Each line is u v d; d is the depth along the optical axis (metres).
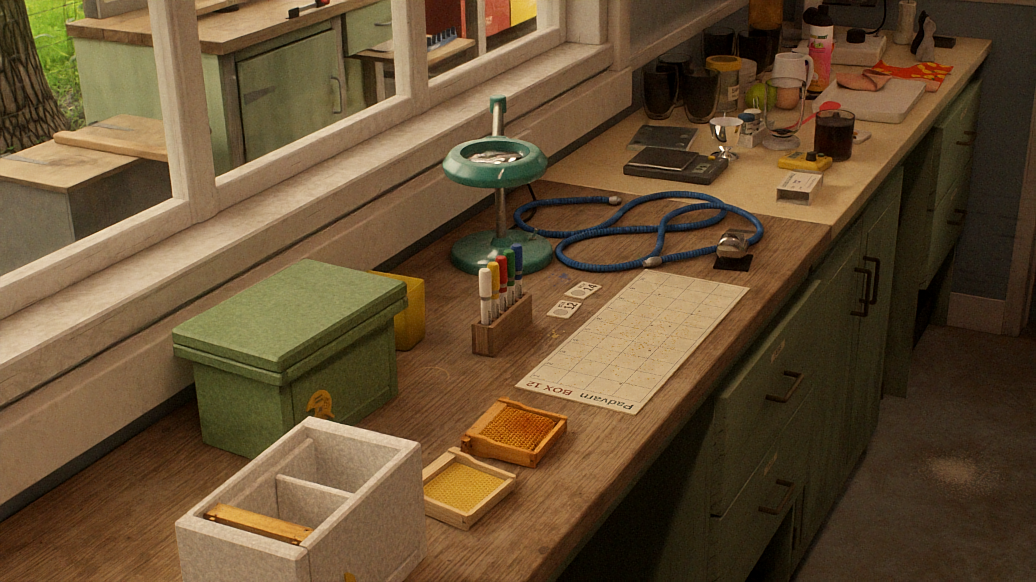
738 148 2.882
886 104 3.153
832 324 2.721
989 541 3.052
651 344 2.018
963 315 4.049
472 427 1.752
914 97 3.202
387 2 4.719
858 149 2.859
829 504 3.019
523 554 1.537
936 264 3.617
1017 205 3.859
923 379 3.771
